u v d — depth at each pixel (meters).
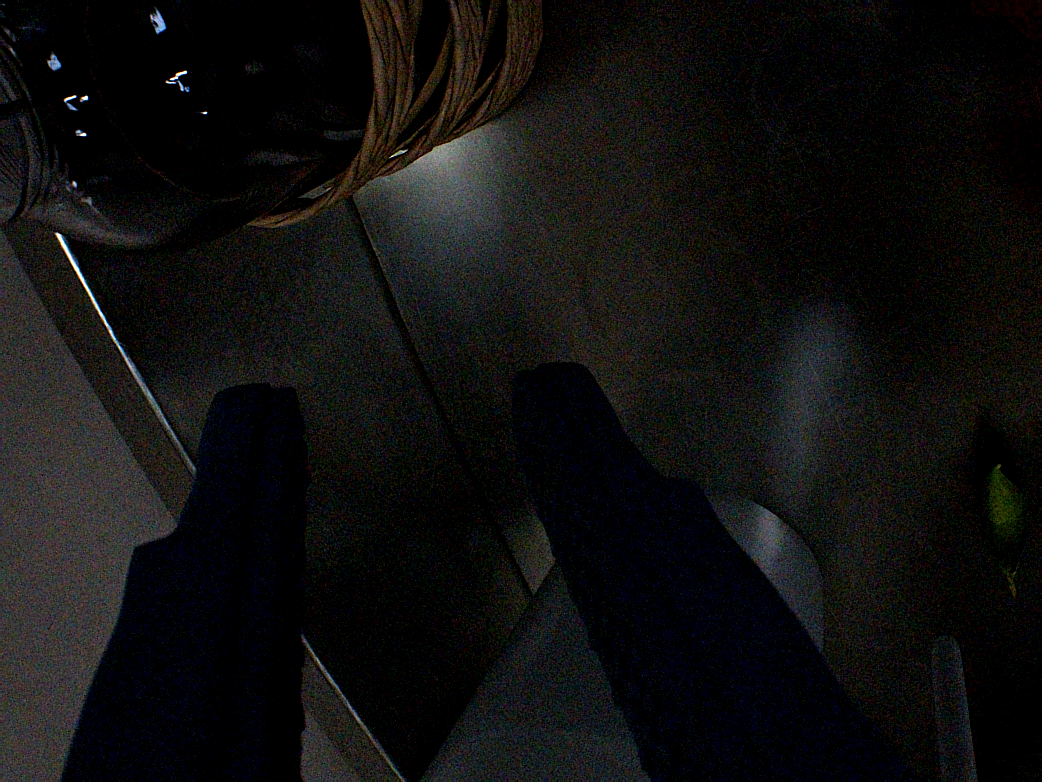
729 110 0.213
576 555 0.089
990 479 0.228
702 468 0.269
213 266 0.195
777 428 0.255
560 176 0.232
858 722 0.059
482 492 0.298
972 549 0.261
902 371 0.237
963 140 0.203
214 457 0.083
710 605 0.070
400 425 0.261
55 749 0.160
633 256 0.239
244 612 0.062
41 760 0.157
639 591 0.072
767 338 0.241
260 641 0.060
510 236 0.245
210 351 0.190
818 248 0.225
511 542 0.307
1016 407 0.234
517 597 0.312
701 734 0.057
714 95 0.212
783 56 0.203
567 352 0.260
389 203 0.249
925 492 0.254
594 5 0.207
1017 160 0.202
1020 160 0.201
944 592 0.272
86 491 0.180
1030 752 0.285
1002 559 0.246
